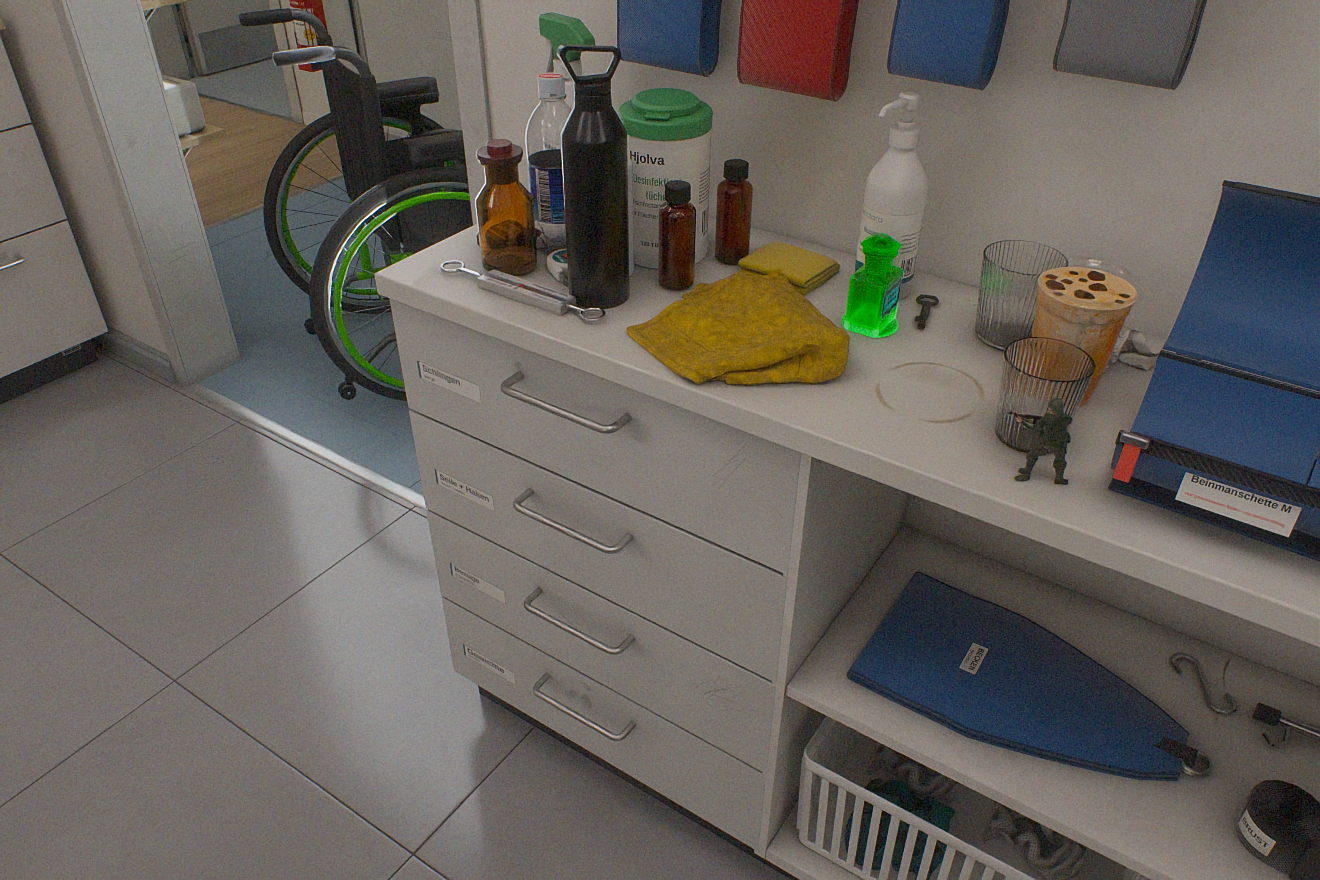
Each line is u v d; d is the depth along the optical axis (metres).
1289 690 1.198
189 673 1.814
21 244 2.383
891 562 1.380
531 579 1.402
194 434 2.430
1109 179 1.073
